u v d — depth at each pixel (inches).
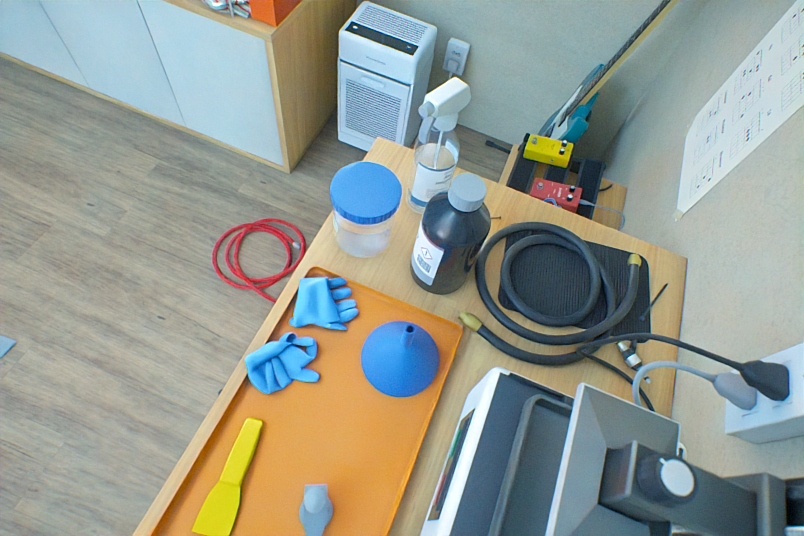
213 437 23.89
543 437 20.51
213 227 65.36
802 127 27.01
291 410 25.05
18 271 58.88
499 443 20.35
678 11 55.37
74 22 61.86
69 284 58.91
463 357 27.84
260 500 22.88
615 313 29.16
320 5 59.31
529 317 29.09
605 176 67.25
